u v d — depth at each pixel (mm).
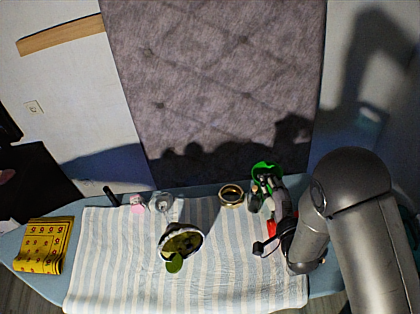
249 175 1122
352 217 214
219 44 742
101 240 685
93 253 658
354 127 1226
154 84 819
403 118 1042
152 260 636
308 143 1004
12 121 1057
